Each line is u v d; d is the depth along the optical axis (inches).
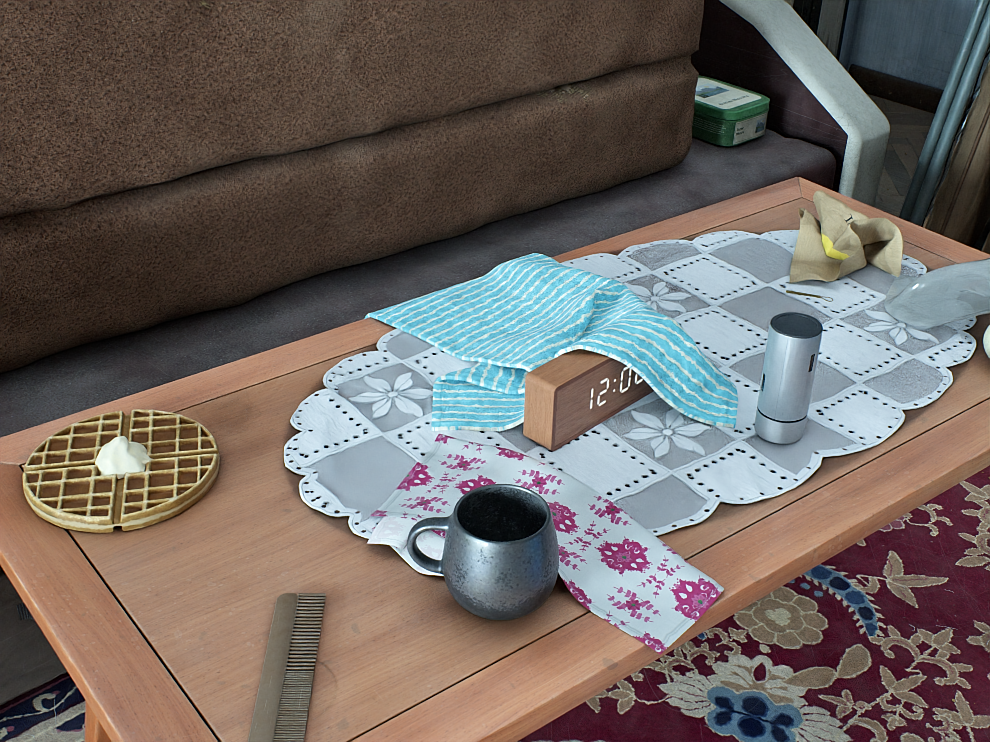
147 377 61.23
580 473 46.47
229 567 41.60
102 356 62.72
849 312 57.91
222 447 47.58
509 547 37.56
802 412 47.56
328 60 62.86
